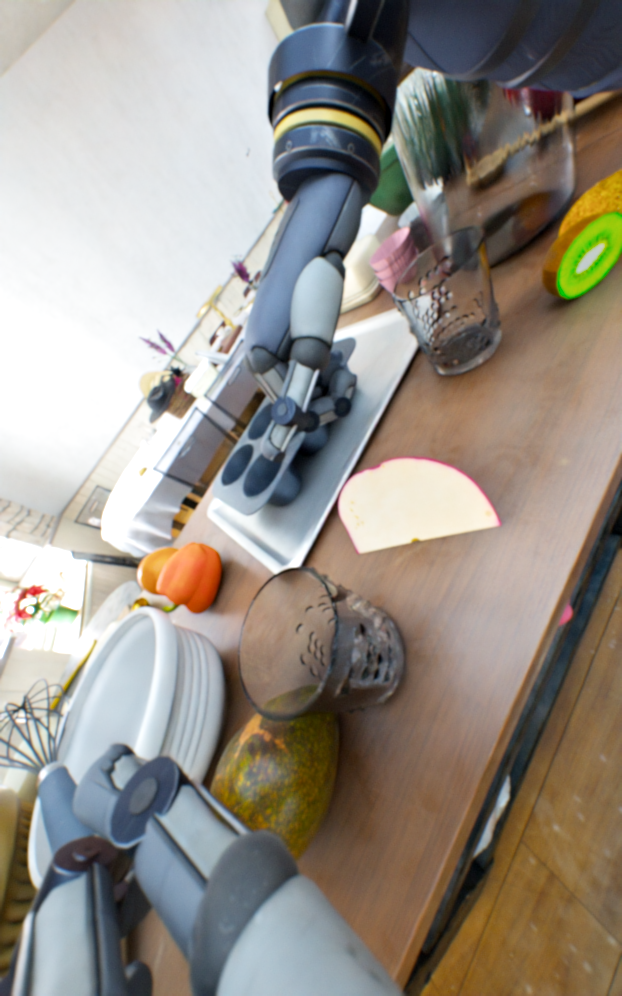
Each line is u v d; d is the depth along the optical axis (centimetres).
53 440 291.5
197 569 36.7
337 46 11.4
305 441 37.4
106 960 5.2
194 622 40.3
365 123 13.1
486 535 21.0
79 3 237.7
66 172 254.9
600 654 76.0
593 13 15.5
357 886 16.5
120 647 32.2
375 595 24.5
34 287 259.6
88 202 267.2
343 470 33.4
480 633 18.5
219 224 333.4
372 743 19.4
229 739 27.1
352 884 16.7
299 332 14.9
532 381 24.5
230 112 314.9
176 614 44.6
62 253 264.9
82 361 290.5
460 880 46.6
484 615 18.8
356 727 20.5
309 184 14.1
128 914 9.3
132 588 105.4
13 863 22.0
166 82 279.4
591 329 23.3
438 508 22.5
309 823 15.6
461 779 15.9
